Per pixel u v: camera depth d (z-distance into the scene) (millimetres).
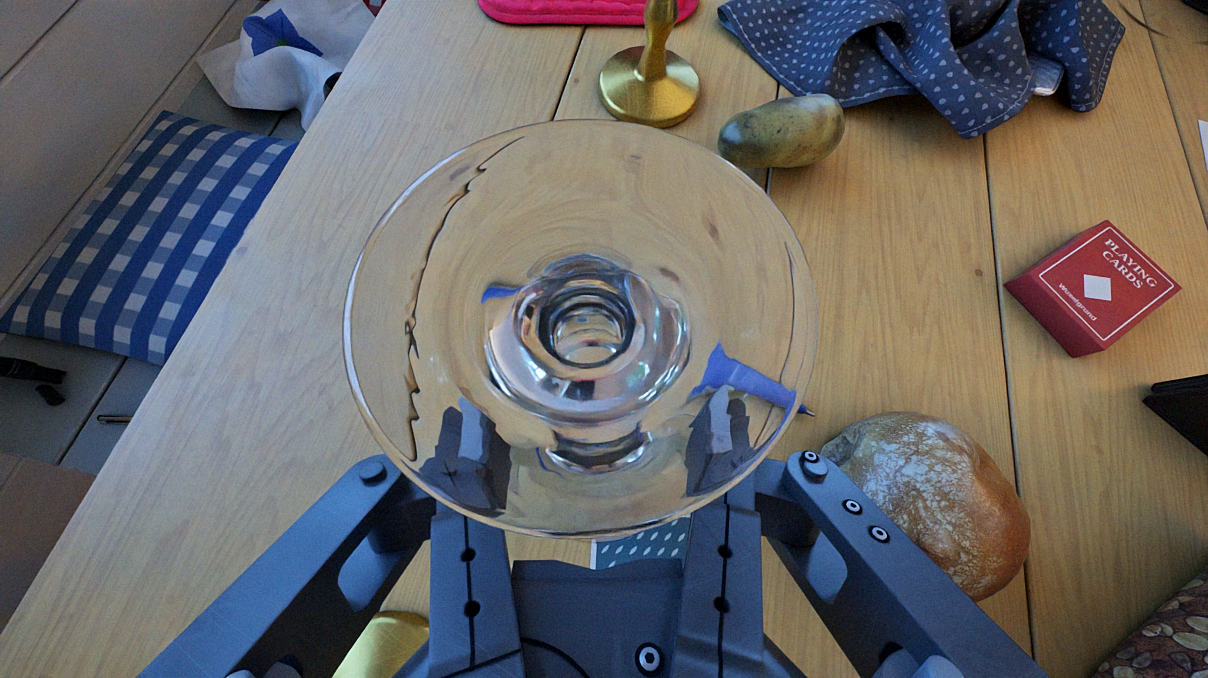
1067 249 293
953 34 364
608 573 73
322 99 657
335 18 696
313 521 79
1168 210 335
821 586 89
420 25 357
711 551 70
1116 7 416
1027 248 315
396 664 201
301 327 265
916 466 202
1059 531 249
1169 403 267
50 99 606
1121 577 243
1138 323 277
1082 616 235
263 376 254
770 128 267
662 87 329
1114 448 268
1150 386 283
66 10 602
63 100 619
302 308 270
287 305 270
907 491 198
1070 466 263
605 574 73
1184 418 266
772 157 277
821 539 99
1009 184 335
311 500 233
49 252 642
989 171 339
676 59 345
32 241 621
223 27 809
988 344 287
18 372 496
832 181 326
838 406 267
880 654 74
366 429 247
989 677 59
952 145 345
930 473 198
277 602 66
